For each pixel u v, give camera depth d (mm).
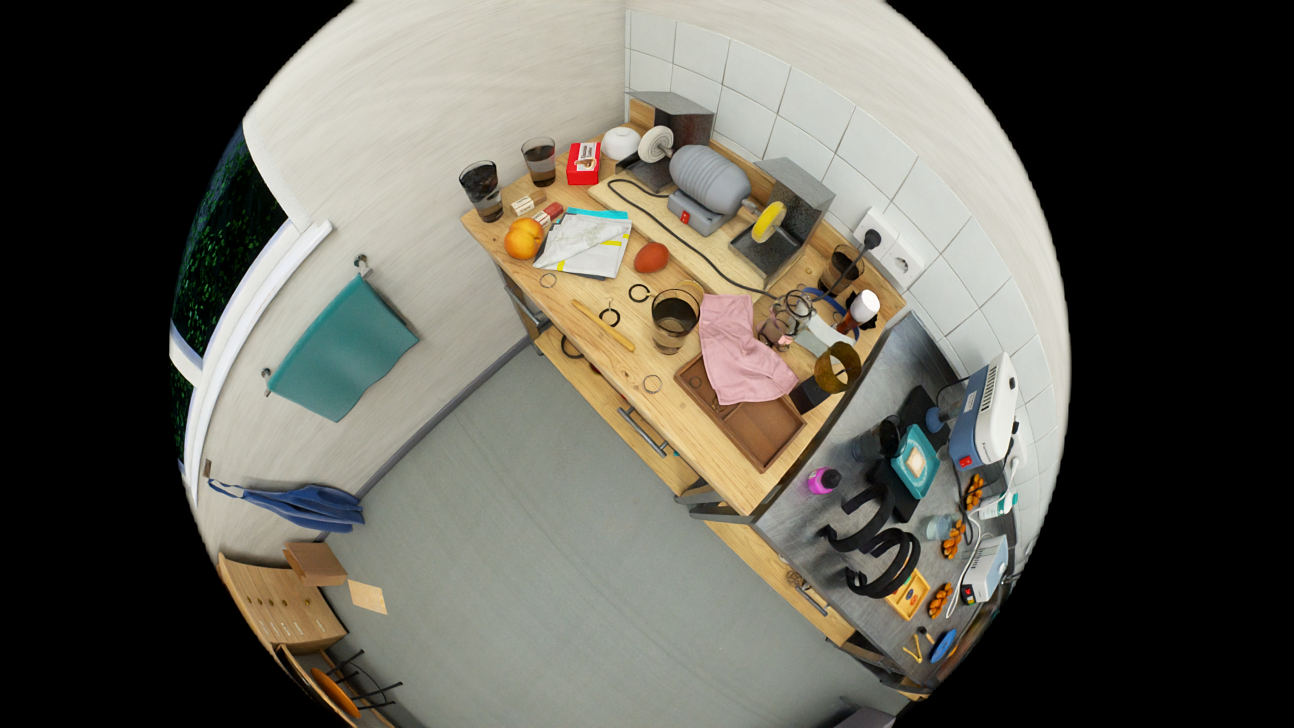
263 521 833
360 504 1434
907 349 737
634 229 831
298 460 927
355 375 881
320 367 741
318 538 1286
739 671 1187
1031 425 376
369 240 716
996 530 528
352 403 928
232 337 477
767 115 654
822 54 409
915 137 389
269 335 591
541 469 1528
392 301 921
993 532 529
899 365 722
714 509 1107
